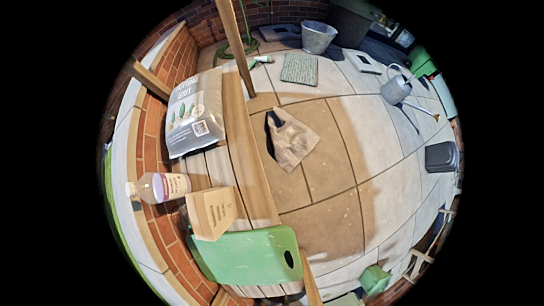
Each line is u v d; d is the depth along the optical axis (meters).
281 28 0.736
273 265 0.279
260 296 0.281
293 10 0.565
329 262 0.564
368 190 0.616
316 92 0.679
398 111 0.687
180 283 0.169
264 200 0.329
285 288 0.290
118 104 0.488
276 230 0.294
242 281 0.268
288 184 0.619
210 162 0.339
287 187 0.617
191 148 0.304
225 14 0.143
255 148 0.345
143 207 0.203
